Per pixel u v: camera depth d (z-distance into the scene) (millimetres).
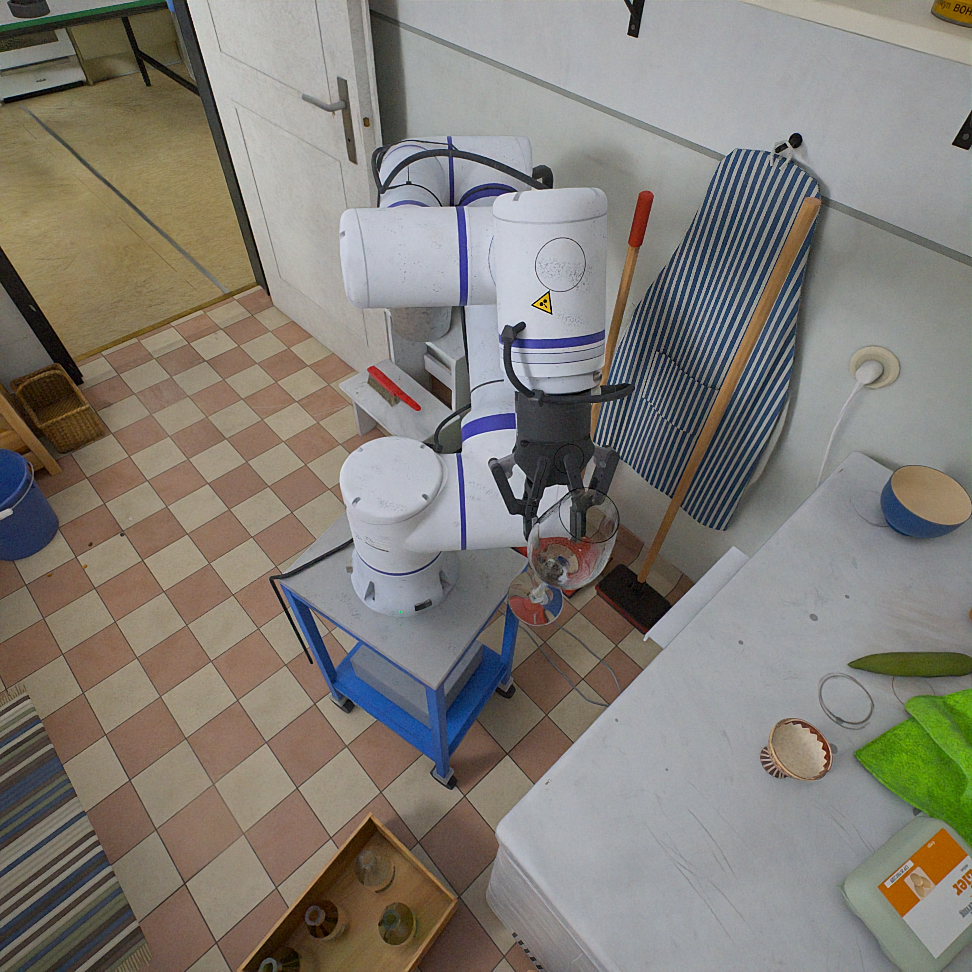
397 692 1391
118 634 1795
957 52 682
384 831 1352
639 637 1836
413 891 1420
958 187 903
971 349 999
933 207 938
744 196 1107
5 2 2939
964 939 646
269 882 1429
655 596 1845
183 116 4015
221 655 1765
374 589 1105
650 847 752
